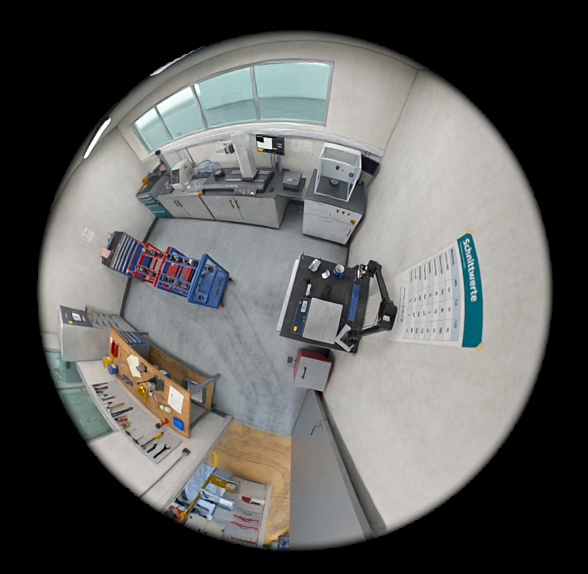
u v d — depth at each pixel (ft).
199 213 7.560
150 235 8.386
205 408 5.432
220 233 8.193
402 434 1.147
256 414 6.099
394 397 1.737
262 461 5.267
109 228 4.432
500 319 0.496
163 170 5.915
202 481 4.088
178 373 5.774
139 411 2.786
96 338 3.145
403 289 2.467
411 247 2.373
